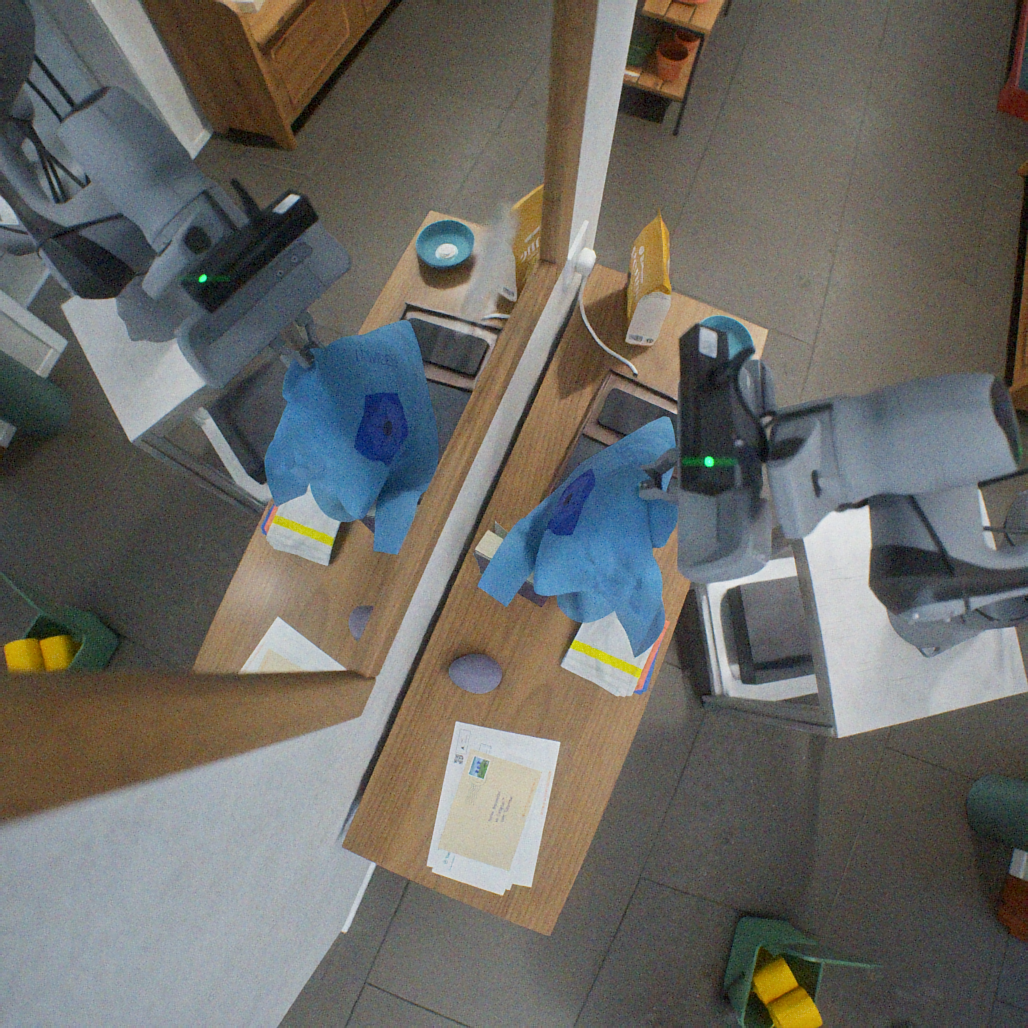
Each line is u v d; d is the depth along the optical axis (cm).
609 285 105.5
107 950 27.8
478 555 77.1
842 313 194.8
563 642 90.9
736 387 42.8
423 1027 143.7
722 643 154.2
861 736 161.7
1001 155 214.8
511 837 83.9
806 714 101.0
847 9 235.6
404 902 152.5
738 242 201.4
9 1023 21.6
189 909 37.5
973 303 196.9
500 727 88.0
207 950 44.2
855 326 193.6
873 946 147.0
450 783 86.0
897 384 40.6
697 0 170.8
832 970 145.8
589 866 154.7
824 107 219.6
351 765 76.5
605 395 99.2
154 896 31.4
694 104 218.5
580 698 88.9
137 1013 34.3
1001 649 92.7
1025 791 139.2
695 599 172.0
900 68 226.6
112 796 24.2
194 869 36.2
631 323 96.0
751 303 195.3
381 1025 143.8
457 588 92.9
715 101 219.2
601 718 88.2
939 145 215.6
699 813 157.8
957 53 229.6
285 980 88.2
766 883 152.4
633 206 204.9
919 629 88.9
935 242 203.2
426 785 86.0
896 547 44.1
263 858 51.5
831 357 190.6
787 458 40.9
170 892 33.5
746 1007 136.6
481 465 85.1
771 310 194.7
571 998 145.6
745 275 198.0
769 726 163.1
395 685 86.1
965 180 211.2
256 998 70.6
